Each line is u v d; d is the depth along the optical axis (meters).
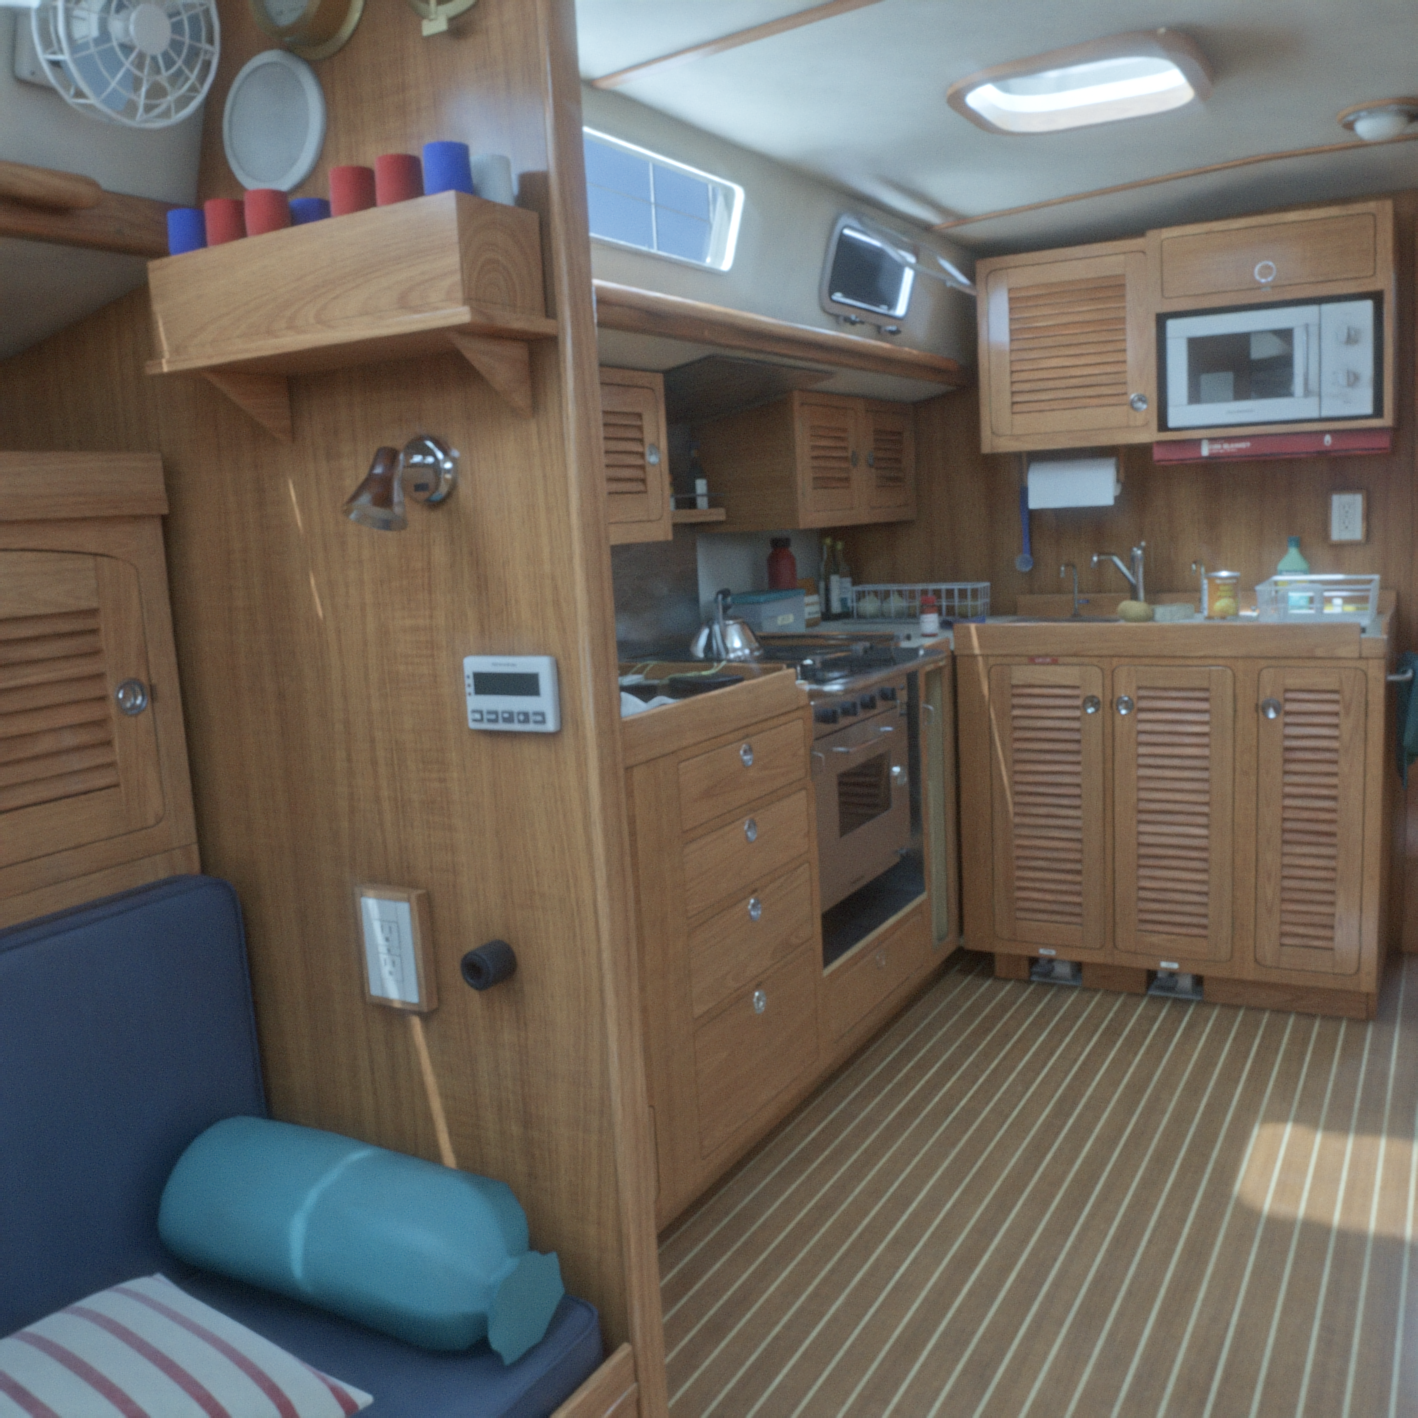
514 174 1.259
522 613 1.337
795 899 2.608
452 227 1.147
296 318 1.253
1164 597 3.623
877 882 3.308
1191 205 3.238
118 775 1.514
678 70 1.983
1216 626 3.010
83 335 1.602
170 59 1.259
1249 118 2.525
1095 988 3.356
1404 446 3.287
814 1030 2.703
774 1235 2.290
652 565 3.229
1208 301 3.107
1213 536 3.549
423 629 1.405
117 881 1.511
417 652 1.414
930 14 1.863
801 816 2.621
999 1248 2.206
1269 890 3.048
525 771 1.368
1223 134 2.626
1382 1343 1.879
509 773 1.379
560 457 1.285
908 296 3.235
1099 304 3.317
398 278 1.185
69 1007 1.371
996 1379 1.868
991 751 3.328
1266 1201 2.293
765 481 3.286
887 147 2.500
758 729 2.451
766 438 3.266
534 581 1.324
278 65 1.372
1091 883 3.255
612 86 1.998
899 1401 1.834
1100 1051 2.972
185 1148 1.502
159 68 1.256
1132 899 3.210
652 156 2.219
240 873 1.612
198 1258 1.389
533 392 1.288
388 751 1.458
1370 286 2.932
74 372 1.621
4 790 1.400
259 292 1.271
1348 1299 1.992
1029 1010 3.239
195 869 1.607
